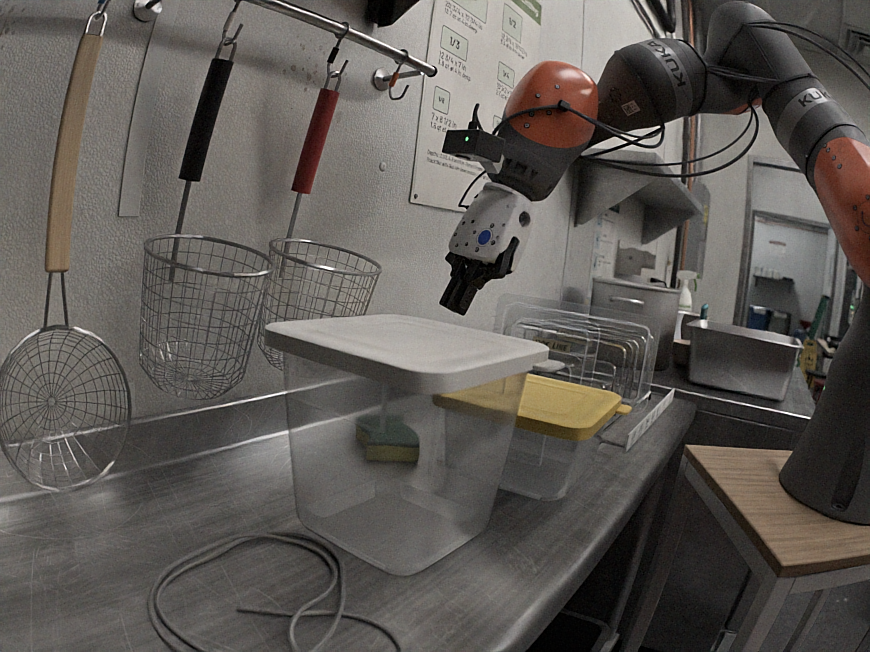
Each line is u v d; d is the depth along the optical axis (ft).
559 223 4.684
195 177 1.642
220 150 1.890
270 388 2.346
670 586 4.135
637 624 2.630
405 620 1.223
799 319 24.950
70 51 1.229
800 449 1.967
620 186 4.728
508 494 2.027
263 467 2.005
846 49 8.623
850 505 1.587
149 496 1.601
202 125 1.578
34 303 1.370
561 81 2.221
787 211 18.906
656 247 8.177
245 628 1.084
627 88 2.329
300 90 2.139
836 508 1.634
